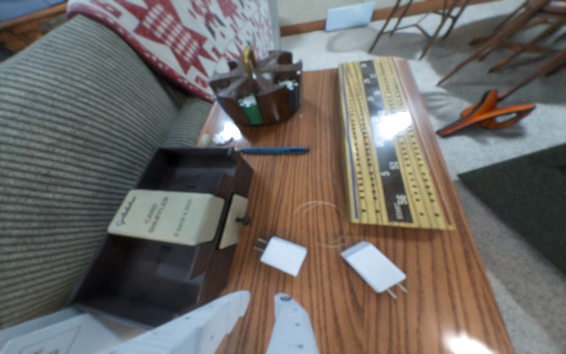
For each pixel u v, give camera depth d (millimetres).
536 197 551
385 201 170
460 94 1040
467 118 858
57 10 1463
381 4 1498
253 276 177
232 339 156
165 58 340
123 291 136
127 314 112
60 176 197
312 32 1757
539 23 970
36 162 183
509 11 1315
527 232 610
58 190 197
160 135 331
